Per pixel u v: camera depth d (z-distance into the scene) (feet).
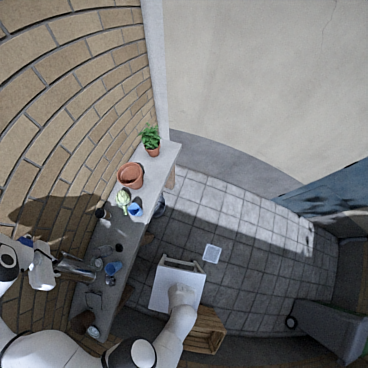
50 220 1.115
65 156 1.073
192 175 4.871
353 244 2.949
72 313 1.611
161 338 0.865
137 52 1.084
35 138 0.660
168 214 4.452
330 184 2.041
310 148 1.688
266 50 0.723
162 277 2.408
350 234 3.030
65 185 1.221
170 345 0.773
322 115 1.018
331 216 3.023
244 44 0.775
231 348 2.453
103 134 1.511
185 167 4.960
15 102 0.354
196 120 2.560
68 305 1.598
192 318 1.171
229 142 2.825
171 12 0.580
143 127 2.501
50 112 0.672
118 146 1.989
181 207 4.520
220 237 4.221
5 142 0.419
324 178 2.043
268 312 3.313
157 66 1.478
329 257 3.720
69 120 0.910
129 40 0.834
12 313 0.529
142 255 4.066
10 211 0.607
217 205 4.537
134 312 3.343
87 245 2.019
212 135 2.841
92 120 1.203
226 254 4.054
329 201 2.530
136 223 2.149
